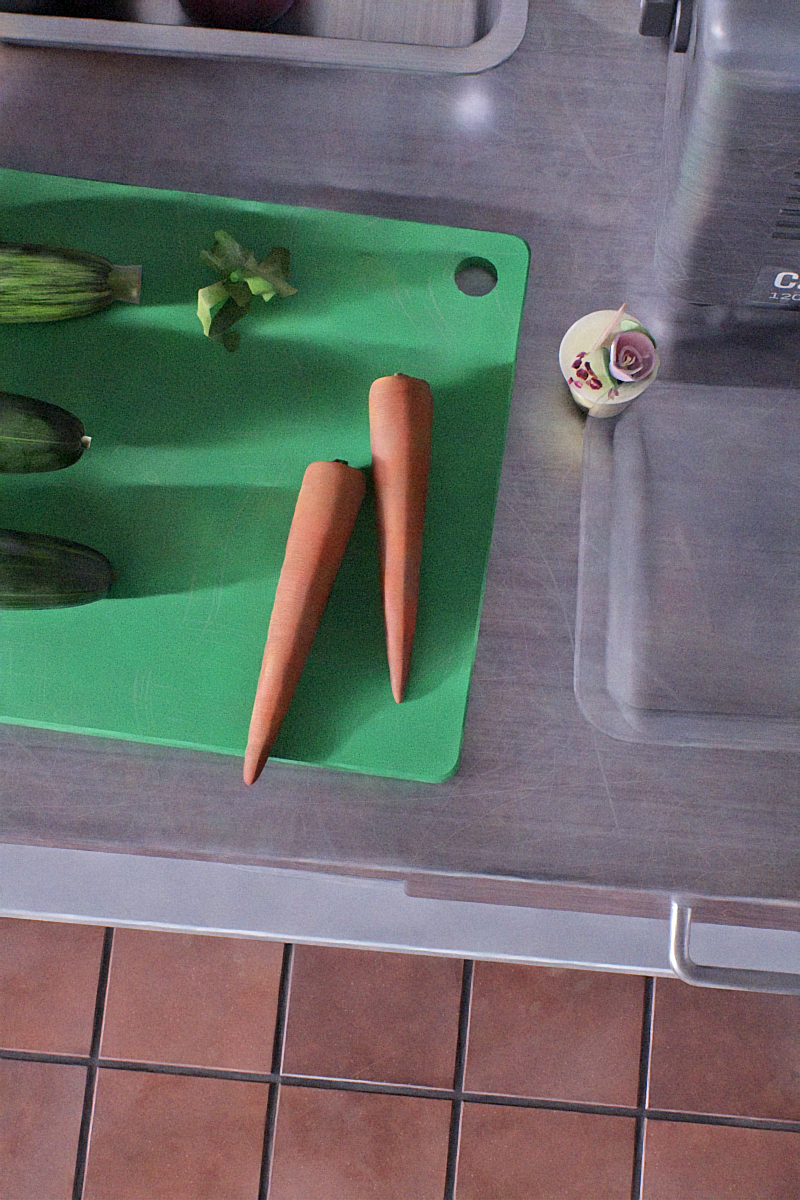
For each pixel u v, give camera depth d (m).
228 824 1.244
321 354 1.294
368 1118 2.087
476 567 1.263
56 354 1.296
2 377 1.293
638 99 1.344
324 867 1.253
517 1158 2.077
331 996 2.113
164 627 1.257
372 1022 2.107
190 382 1.291
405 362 1.293
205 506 1.274
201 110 1.345
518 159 1.335
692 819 1.242
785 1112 2.084
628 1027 2.104
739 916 1.349
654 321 1.311
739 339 1.307
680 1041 2.100
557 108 1.343
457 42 1.352
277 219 1.314
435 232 1.311
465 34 1.351
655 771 1.248
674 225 1.203
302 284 1.304
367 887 1.886
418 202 1.330
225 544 1.268
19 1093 2.095
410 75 1.334
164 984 2.118
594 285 1.316
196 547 1.268
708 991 2.110
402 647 1.243
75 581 1.234
